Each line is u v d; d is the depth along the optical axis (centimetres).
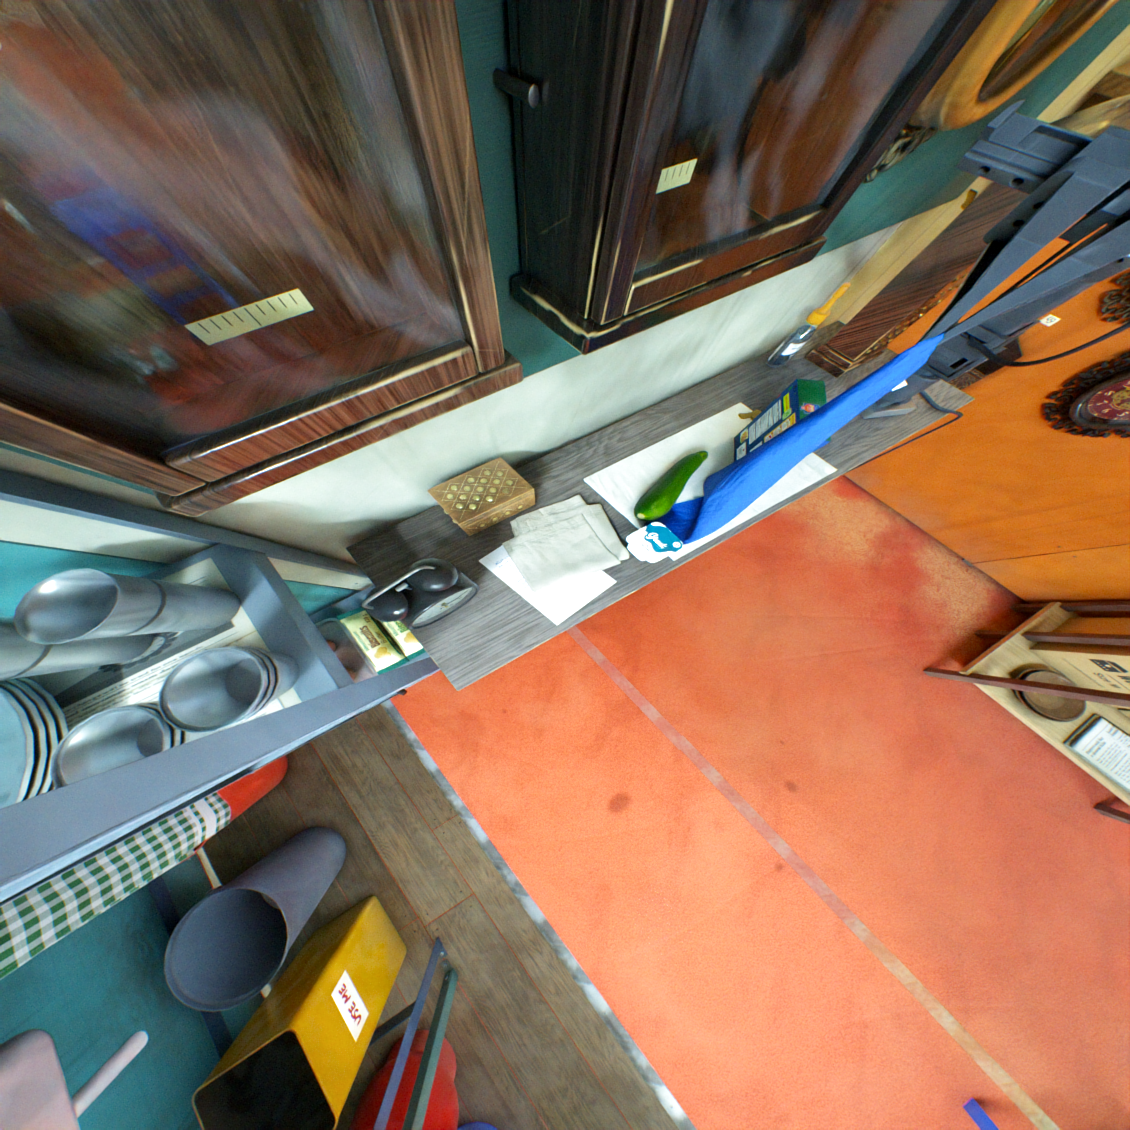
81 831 11.4
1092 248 14.8
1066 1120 78.1
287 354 19.5
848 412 23.8
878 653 113.5
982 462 99.9
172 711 23.1
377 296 19.1
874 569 123.5
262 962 73.2
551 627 41.3
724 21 15.7
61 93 9.9
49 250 12.2
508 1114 78.5
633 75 11.4
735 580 122.2
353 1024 68.9
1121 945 88.4
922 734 105.2
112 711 23.1
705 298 23.3
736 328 47.0
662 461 49.3
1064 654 96.2
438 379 18.3
